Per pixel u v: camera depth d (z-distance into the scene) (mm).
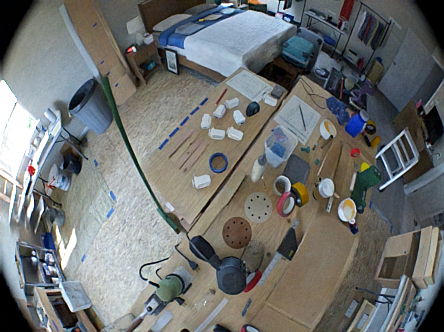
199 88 2117
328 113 830
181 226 1438
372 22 1209
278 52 1637
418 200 1048
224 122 884
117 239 1373
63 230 1349
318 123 799
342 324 840
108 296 1094
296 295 461
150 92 2167
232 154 807
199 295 514
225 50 1390
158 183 762
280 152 701
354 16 1637
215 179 761
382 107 2051
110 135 1904
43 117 1052
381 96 2200
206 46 1476
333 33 2433
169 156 809
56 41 689
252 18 1841
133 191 1580
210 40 1520
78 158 1794
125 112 2050
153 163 805
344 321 851
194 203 721
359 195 612
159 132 1856
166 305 488
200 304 498
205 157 806
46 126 1119
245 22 1757
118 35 1550
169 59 2135
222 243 596
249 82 1010
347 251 501
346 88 1003
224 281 414
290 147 744
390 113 2004
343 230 540
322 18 2039
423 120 920
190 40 1546
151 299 462
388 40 1293
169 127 1876
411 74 1155
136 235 1399
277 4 2805
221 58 1457
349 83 991
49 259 942
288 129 784
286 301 456
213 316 475
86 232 1375
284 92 972
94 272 1190
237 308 488
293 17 2726
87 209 1490
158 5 1671
